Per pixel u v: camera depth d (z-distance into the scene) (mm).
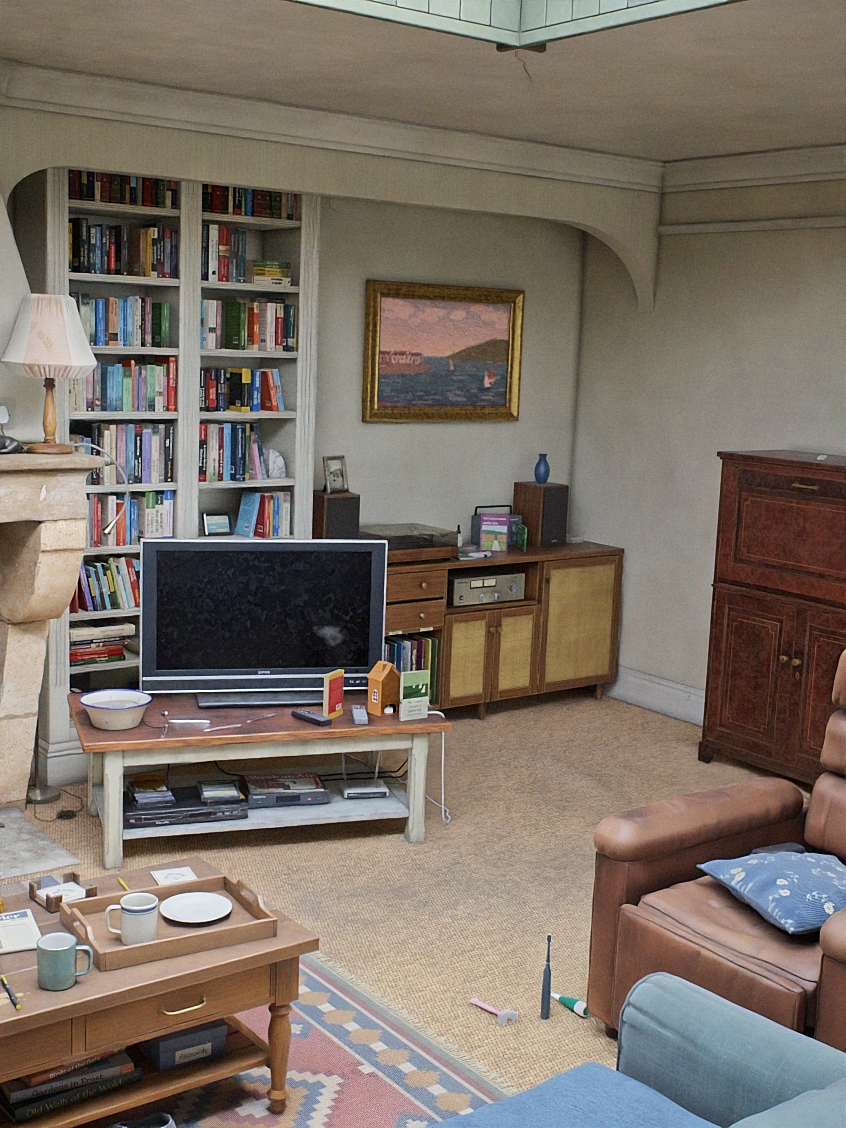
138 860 4834
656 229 6855
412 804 5085
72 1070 3084
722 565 6086
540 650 6883
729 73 4465
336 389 6513
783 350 6316
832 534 5616
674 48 4122
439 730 5034
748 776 6058
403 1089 3426
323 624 5263
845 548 5571
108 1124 3226
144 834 4780
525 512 7111
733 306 6530
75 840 4997
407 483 6842
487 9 3929
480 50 4262
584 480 7415
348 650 5301
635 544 7143
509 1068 3554
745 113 5213
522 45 4004
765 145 6011
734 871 3535
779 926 3312
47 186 5208
